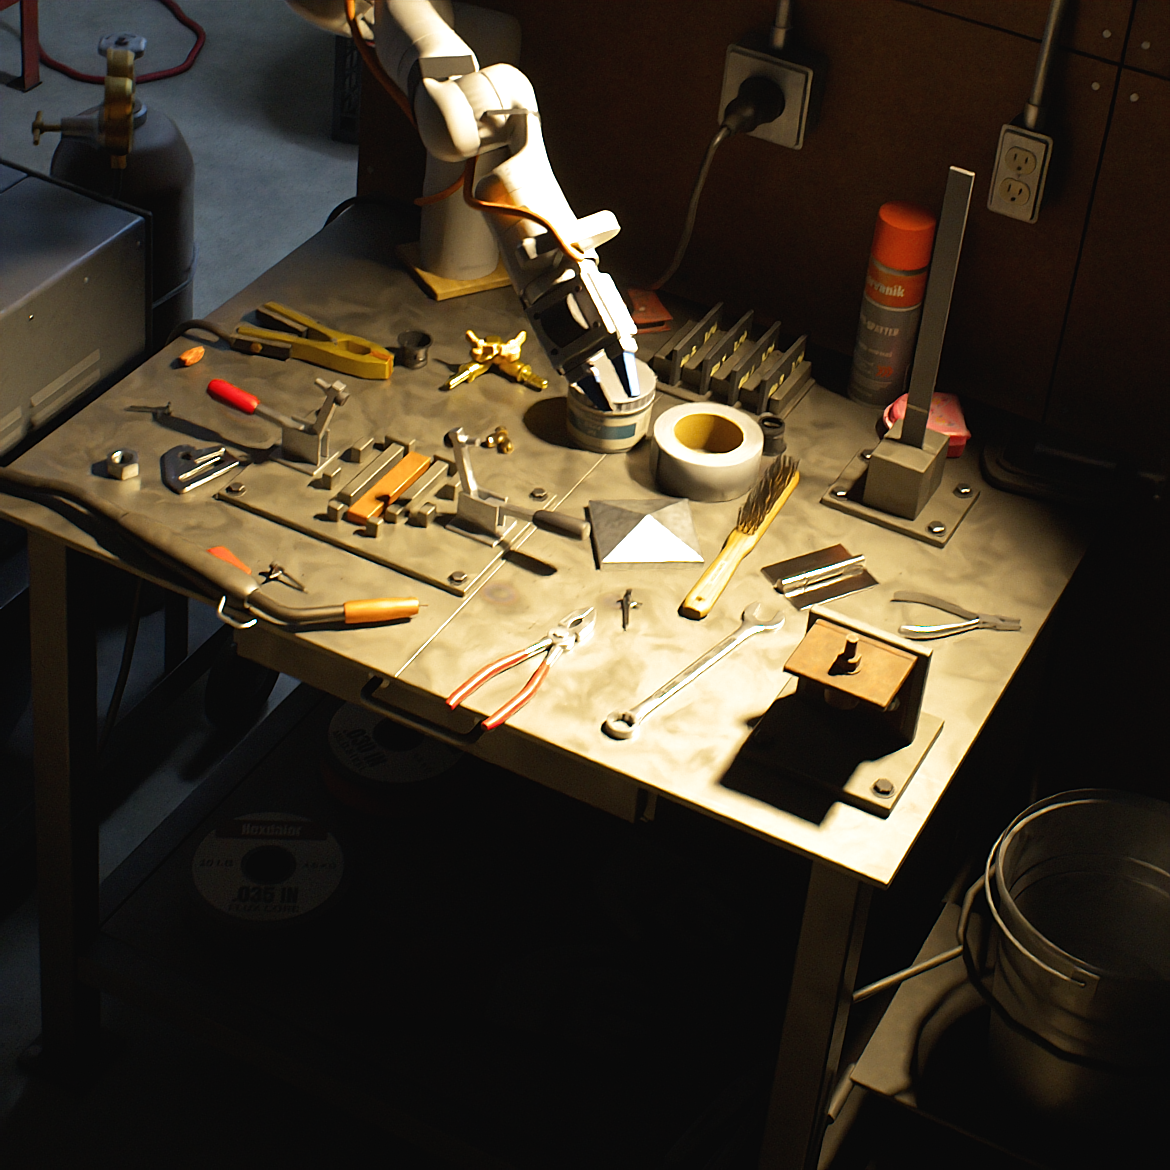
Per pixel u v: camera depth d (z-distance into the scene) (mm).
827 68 2837
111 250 2992
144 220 3044
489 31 2816
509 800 3119
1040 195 2737
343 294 2934
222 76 5140
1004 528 2681
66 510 2536
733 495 2669
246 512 2564
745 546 2583
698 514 2644
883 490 2658
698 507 2654
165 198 3173
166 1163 2881
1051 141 2703
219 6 5410
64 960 2879
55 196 3057
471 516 2560
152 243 3192
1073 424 2894
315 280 2953
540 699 2370
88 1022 2954
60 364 2968
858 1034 2893
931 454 2654
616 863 3058
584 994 2867
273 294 2918
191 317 3333
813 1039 2401
